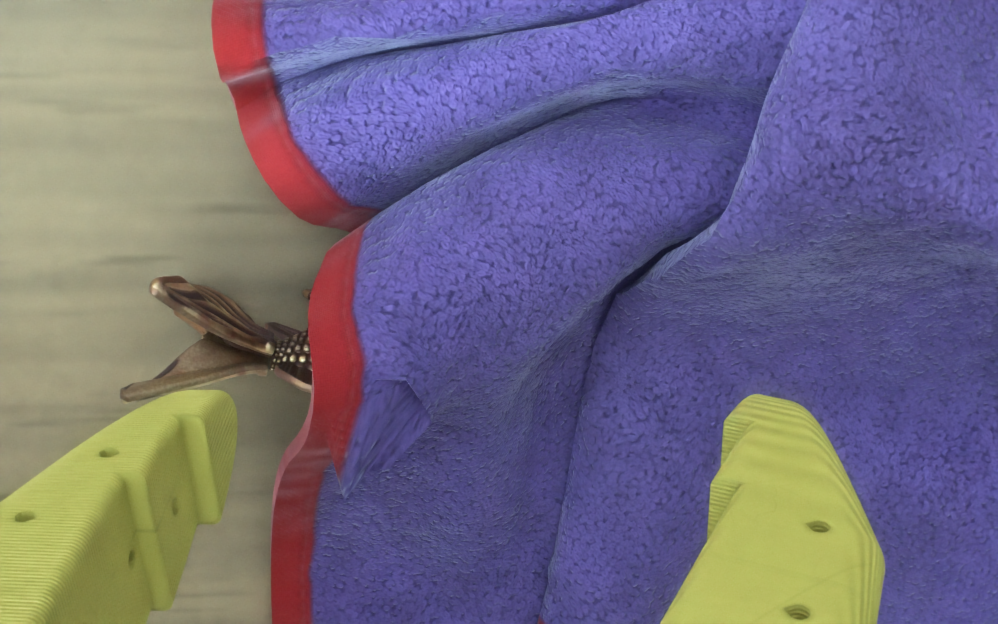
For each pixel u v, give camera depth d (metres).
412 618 0.218
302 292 0.196
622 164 0.177
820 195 0.162
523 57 0.169
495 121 0.175
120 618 0.101
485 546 0.210
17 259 0.188
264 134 0.177
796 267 0.178
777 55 0.169
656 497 0.207
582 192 0.176
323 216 0.181
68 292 0.191
